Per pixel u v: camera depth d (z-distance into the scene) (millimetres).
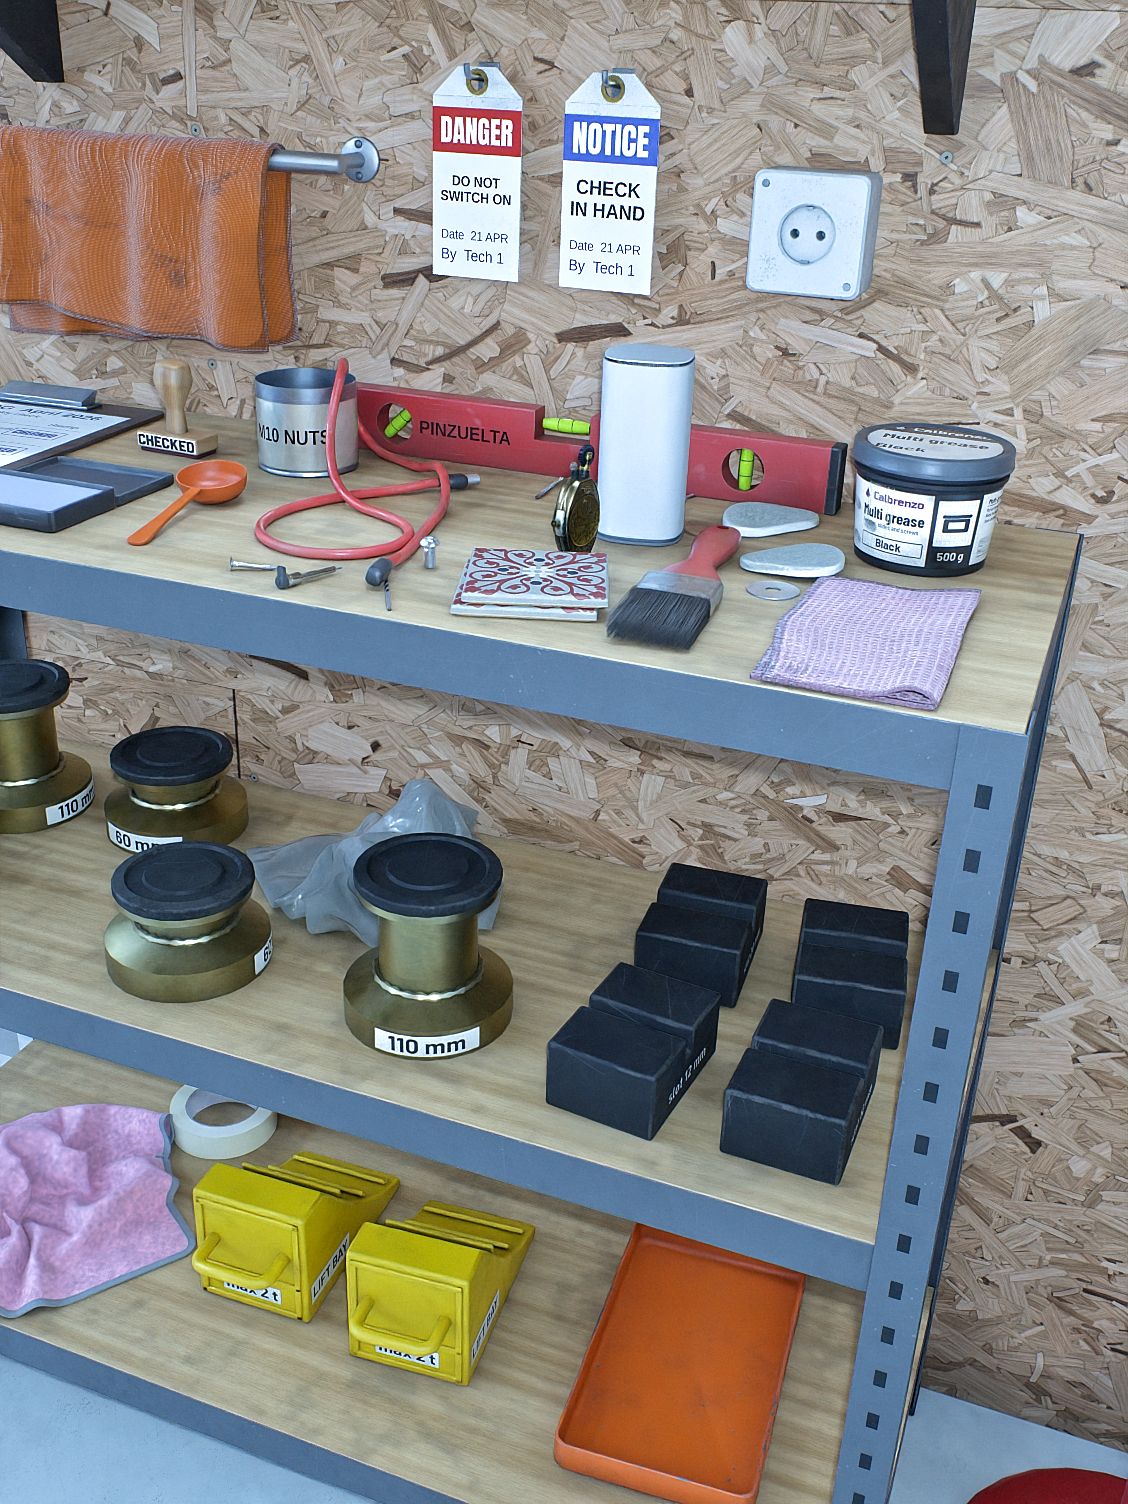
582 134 1118
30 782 1403
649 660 859
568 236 1152
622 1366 1336
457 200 1173
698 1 1073
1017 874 1208
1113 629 1142
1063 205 1039
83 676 1548
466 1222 1471
